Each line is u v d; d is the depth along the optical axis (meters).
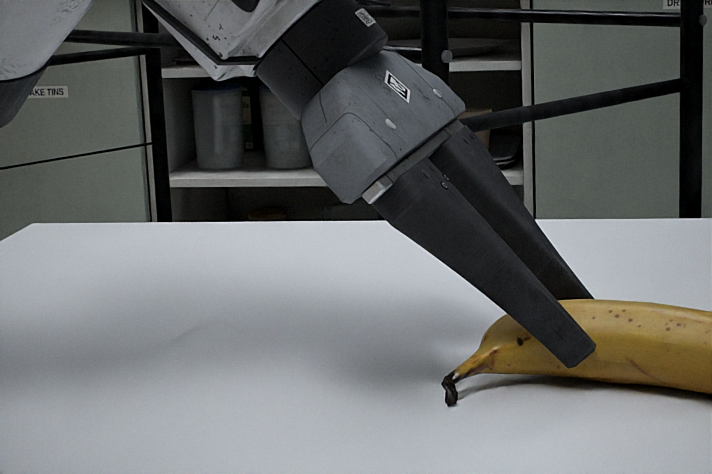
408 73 0.682
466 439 0.595
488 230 0.628
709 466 0.555
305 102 0.642
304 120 0.622
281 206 3.521
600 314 0.643
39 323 0.798
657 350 0.625
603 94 1.737
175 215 3.139
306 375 0.687
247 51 0.642
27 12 0.575
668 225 0.973
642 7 2.741
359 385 0.669
